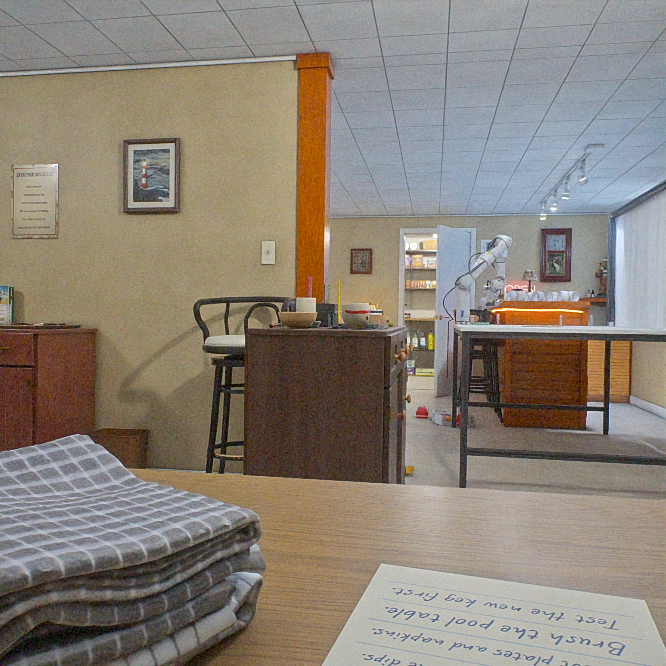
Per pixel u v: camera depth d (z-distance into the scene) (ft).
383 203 22.574
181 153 10.289
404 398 8.388
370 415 5.811
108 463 1.064
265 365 5.975
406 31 9.018
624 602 1.020
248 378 6.006
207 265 10.248
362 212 24.552
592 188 19.502
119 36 9.324
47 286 10.746
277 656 0.855
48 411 9.308
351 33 9.110
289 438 5.947
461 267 24.032
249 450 6.017
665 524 1.439
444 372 23.089
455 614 0.970
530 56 9.809
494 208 23.283
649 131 13.578
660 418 18.541
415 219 24.963
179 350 10.358
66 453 1.043
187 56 10.010
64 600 0.640
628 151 15.199
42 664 0.623
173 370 10.382
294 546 1.266
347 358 5.838
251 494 1.631
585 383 16.333
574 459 10.140
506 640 0.893
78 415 10.100
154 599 0.741
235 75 10.108
